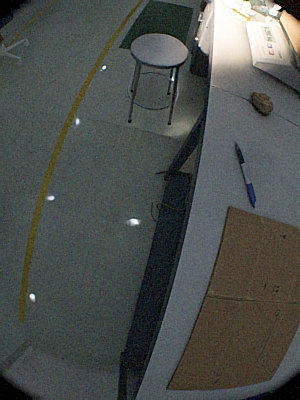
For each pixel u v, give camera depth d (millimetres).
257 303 342
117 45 1424
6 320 1008
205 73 1141
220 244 360
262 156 401
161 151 1284
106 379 843
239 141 401
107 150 1258
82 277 1123
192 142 694
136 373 970
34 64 1344
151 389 299
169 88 1279
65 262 1129
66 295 1094
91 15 1504
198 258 356
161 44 795
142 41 791
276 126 420
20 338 994
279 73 416
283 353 322
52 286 1095
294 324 337
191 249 357
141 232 1195
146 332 939
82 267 1133
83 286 1114
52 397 533
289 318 339
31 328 1023
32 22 1465
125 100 1328
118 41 1435
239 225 365
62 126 1263
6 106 1261
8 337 981
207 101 412
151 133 1299
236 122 409
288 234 371
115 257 1160
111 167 1243
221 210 373
